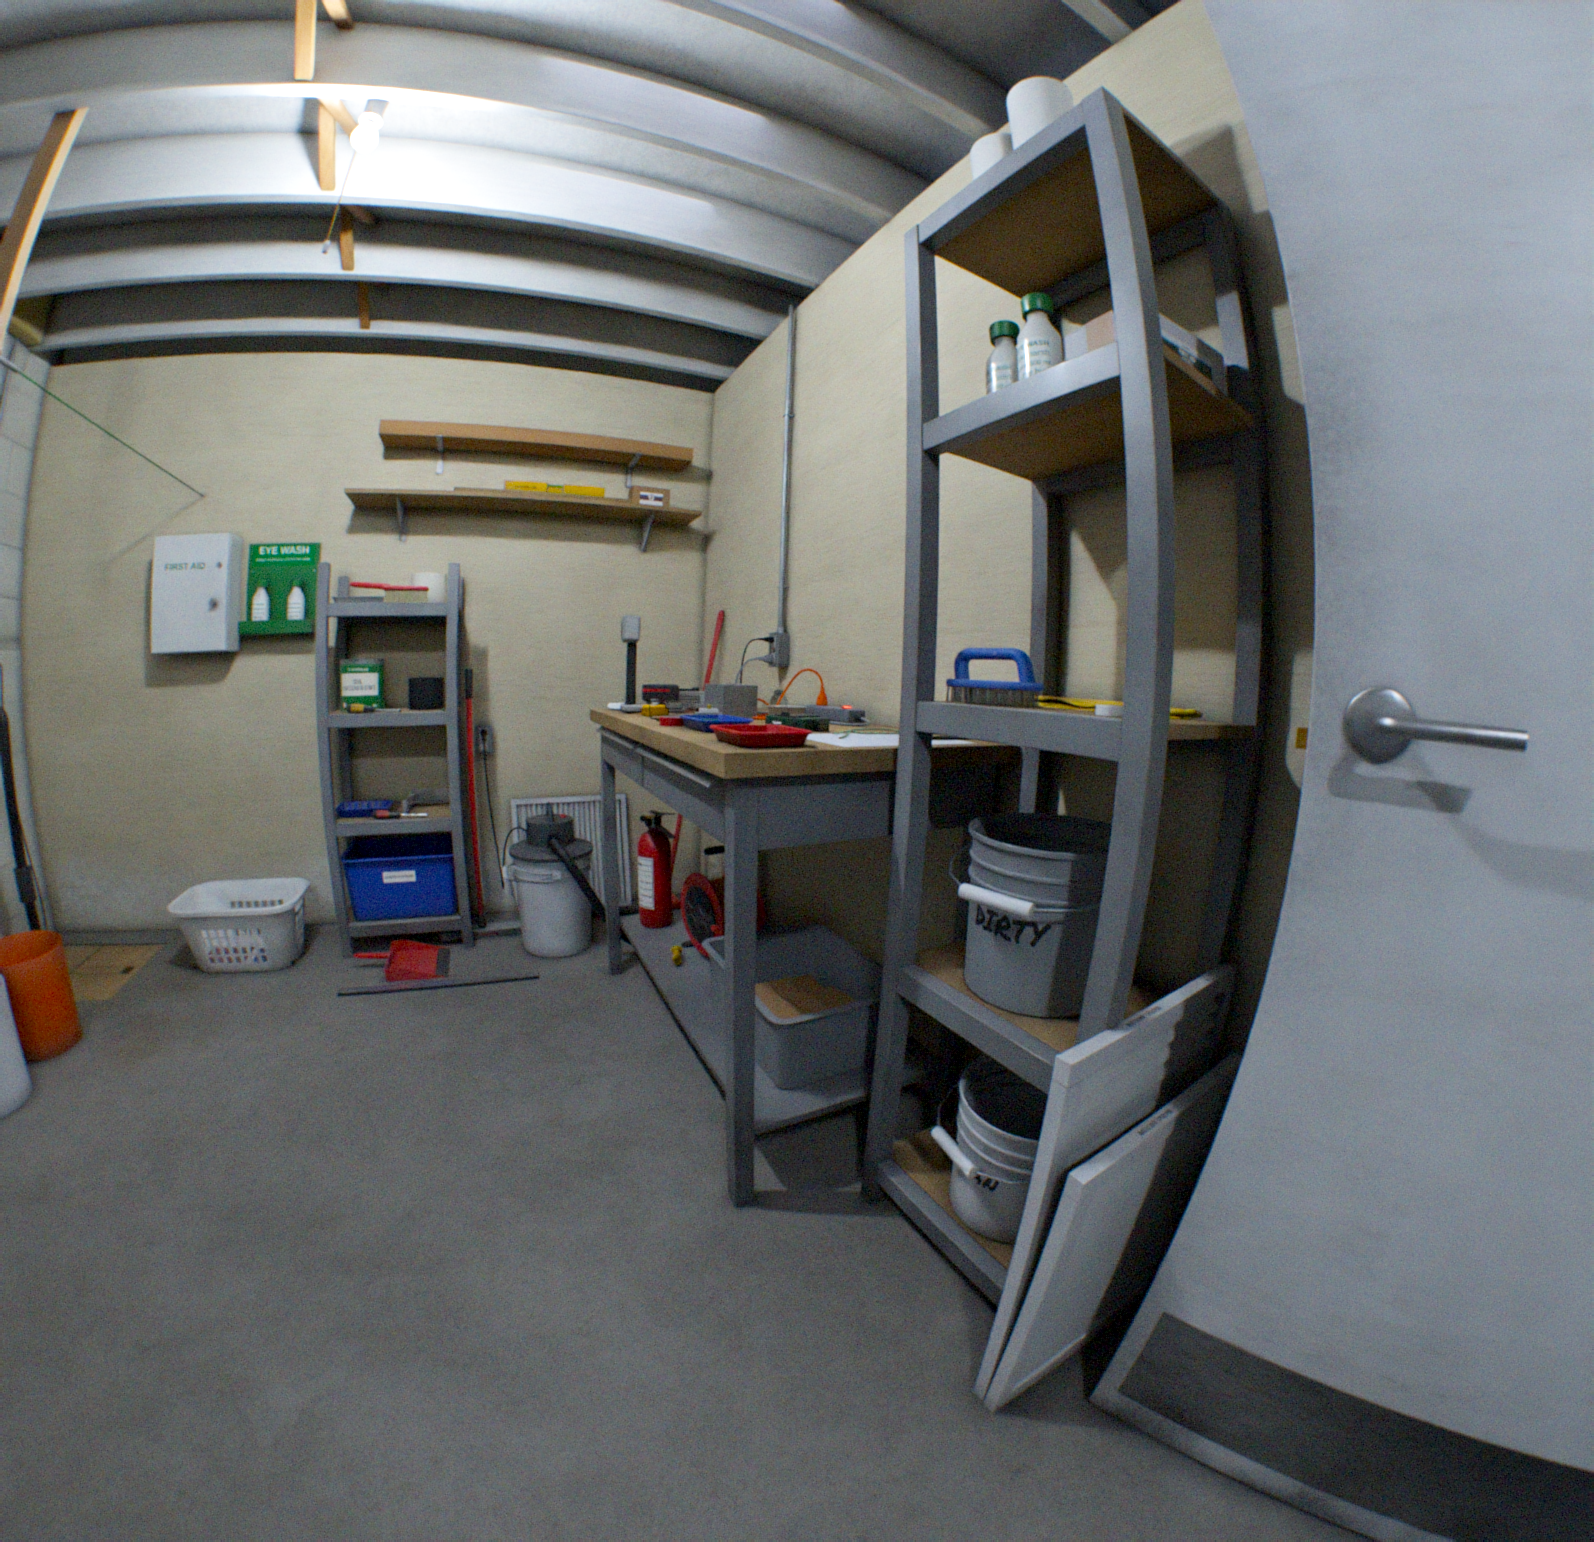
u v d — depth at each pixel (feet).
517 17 2.490
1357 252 1.083
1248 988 2.417
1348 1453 0.992
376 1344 1.968
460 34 2.507
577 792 8.419
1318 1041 1.421
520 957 6.746
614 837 6.382
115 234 3.030
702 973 5.397
